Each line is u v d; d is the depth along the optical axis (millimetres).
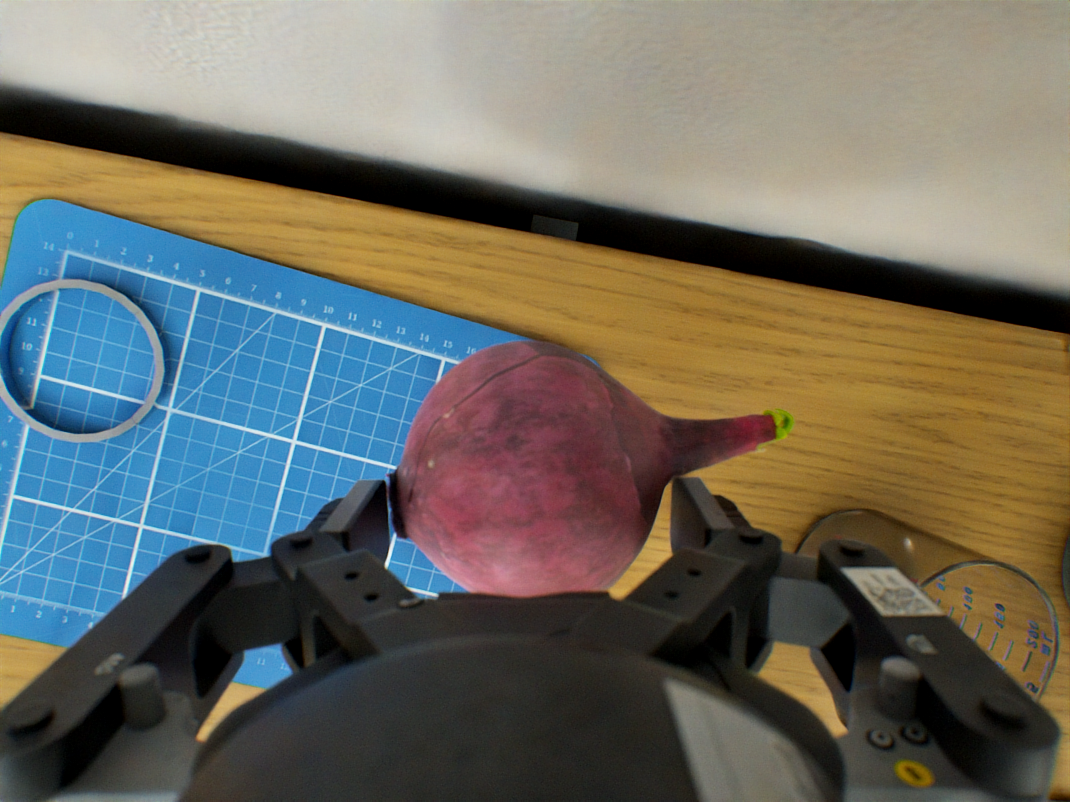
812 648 139
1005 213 215
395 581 113
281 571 131
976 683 94
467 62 165
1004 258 277
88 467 275
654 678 58
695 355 300
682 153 209
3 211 263
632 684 56
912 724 97
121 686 96
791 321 303
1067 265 271
